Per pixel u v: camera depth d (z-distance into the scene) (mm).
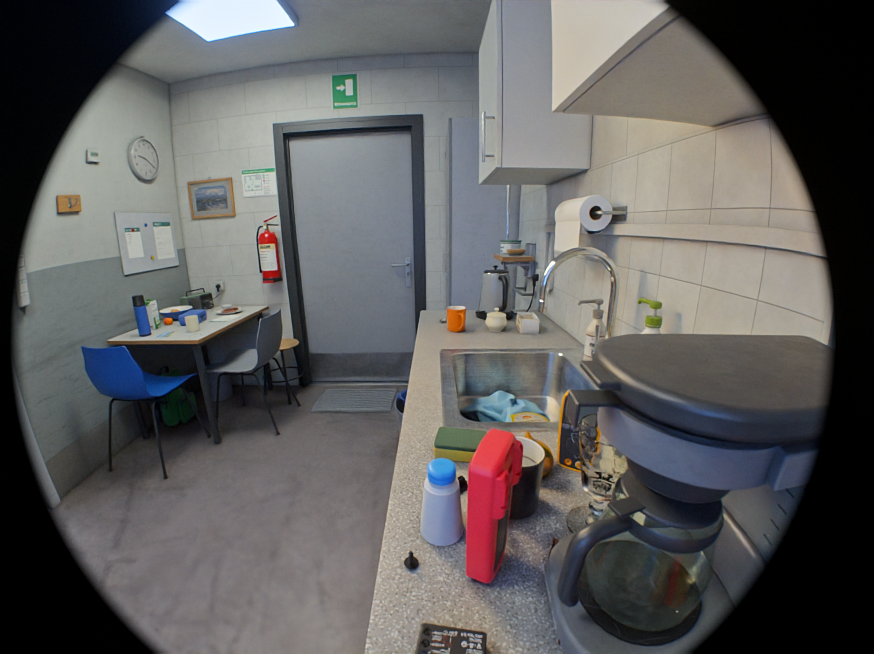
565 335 1399
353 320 3100
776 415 187
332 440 2349
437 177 2678
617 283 898
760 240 495
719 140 578
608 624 310
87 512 1591
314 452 2220
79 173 1789
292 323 3036
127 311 2276
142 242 2384
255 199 2760
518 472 406
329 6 1778
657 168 792
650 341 325
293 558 1455
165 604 1181
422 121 2557
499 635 347
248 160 2674
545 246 1660
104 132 1936
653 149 800
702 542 263
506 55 1088
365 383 3221
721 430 200
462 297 2388
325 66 2465
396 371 3223
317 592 1302
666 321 790
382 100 2530
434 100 2520
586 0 414
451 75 2465
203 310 2509
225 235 2847
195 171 2702
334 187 2790
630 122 902
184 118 2581
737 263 568
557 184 1508
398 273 2971
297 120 2583
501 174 1351
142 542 1467
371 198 2807
